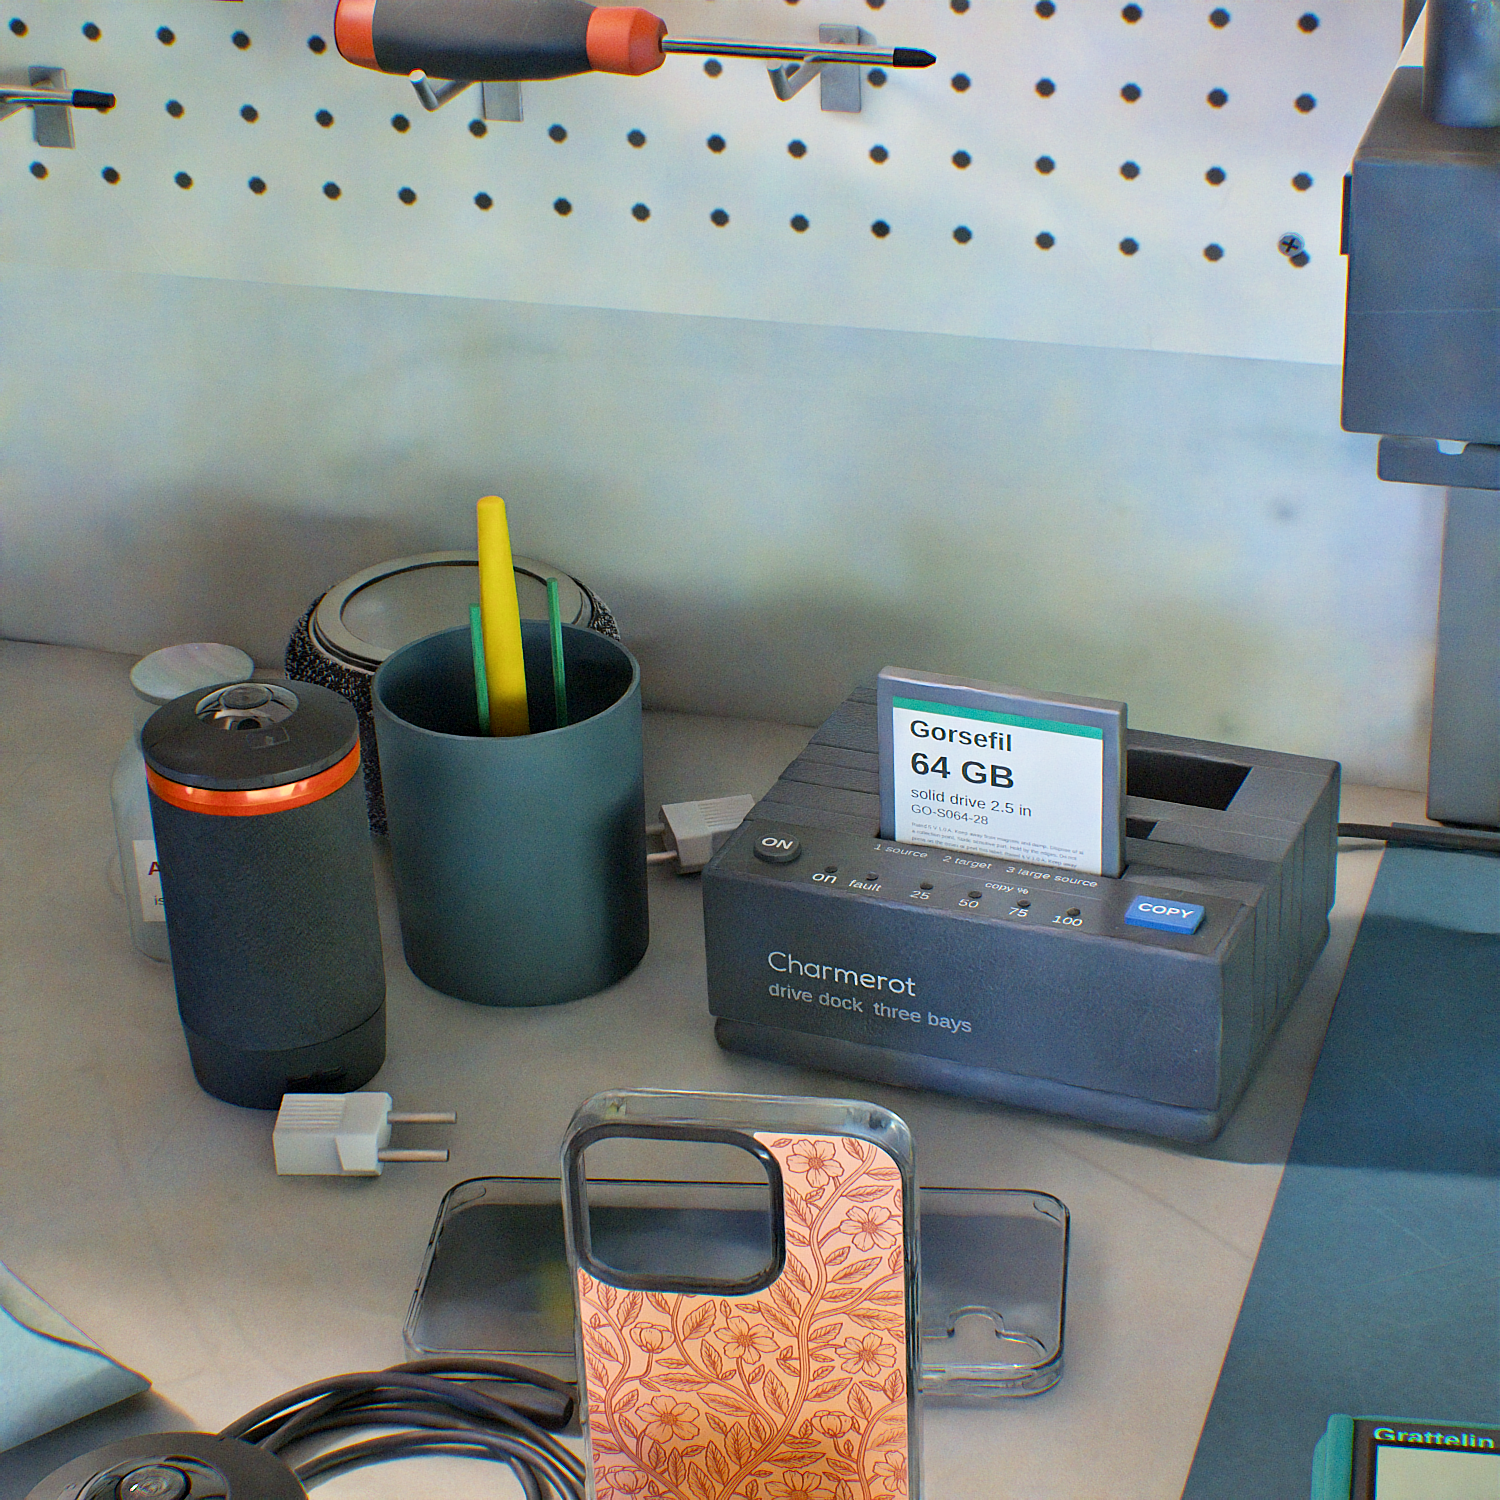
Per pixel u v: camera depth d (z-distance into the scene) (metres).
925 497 1.221
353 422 1.269
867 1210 0.810
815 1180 0.807
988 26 1.111
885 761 1.058
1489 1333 0.966
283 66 1.186
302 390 1.269
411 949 1.134
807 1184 0.808
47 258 1.247
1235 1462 0.925
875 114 1.136
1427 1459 0.865
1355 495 1.177
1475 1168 1.030
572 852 1.097
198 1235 1.028
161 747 1.033
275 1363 0.977
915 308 1.165
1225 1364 0.959
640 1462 0.857
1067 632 1.231
